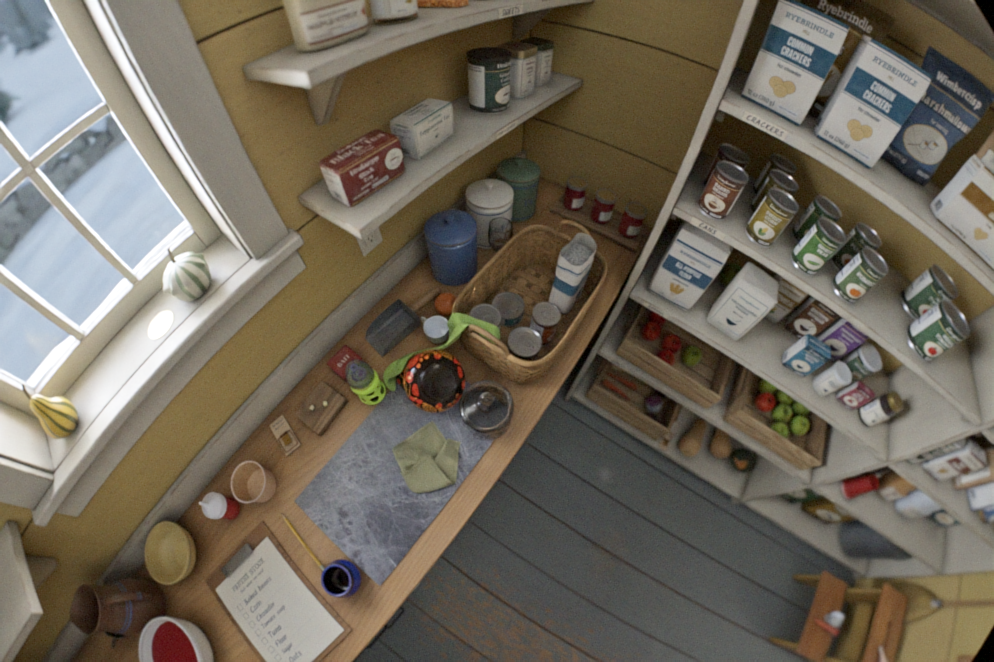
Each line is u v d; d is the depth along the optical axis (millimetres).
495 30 756
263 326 689
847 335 726
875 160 369
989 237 257
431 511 688
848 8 304
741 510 1387
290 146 531
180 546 604
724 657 1023
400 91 657
